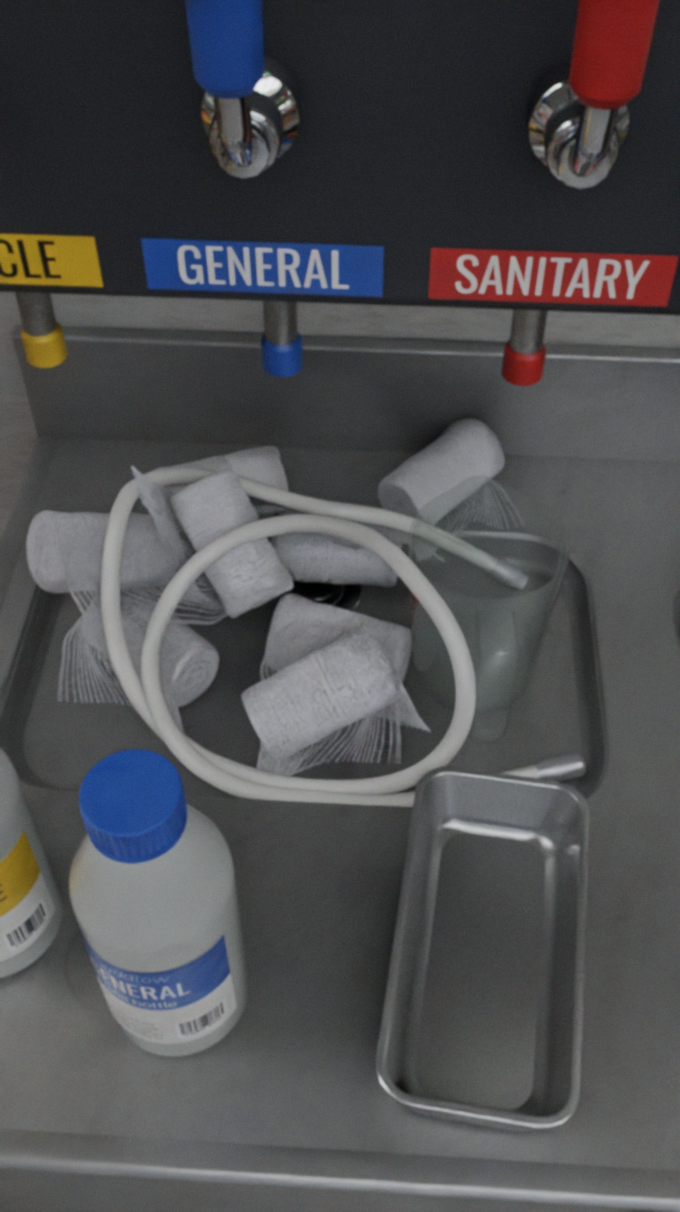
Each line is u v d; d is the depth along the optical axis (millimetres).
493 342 864
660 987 640
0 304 869
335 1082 606
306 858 692
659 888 679
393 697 730
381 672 719
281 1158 580
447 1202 580
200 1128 591
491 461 867
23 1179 593
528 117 391
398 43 385
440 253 441
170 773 493
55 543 745
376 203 428
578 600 852
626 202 422
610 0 314
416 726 776
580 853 644
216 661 791
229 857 541
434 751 724
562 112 377
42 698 799
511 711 793
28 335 529
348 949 654
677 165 410
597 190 419
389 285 454
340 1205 595
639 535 869
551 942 649
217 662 794
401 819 709
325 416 908
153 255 449
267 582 778
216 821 708
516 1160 581
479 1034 619
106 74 398
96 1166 578
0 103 408
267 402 901
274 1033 623
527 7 374
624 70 328
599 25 320
